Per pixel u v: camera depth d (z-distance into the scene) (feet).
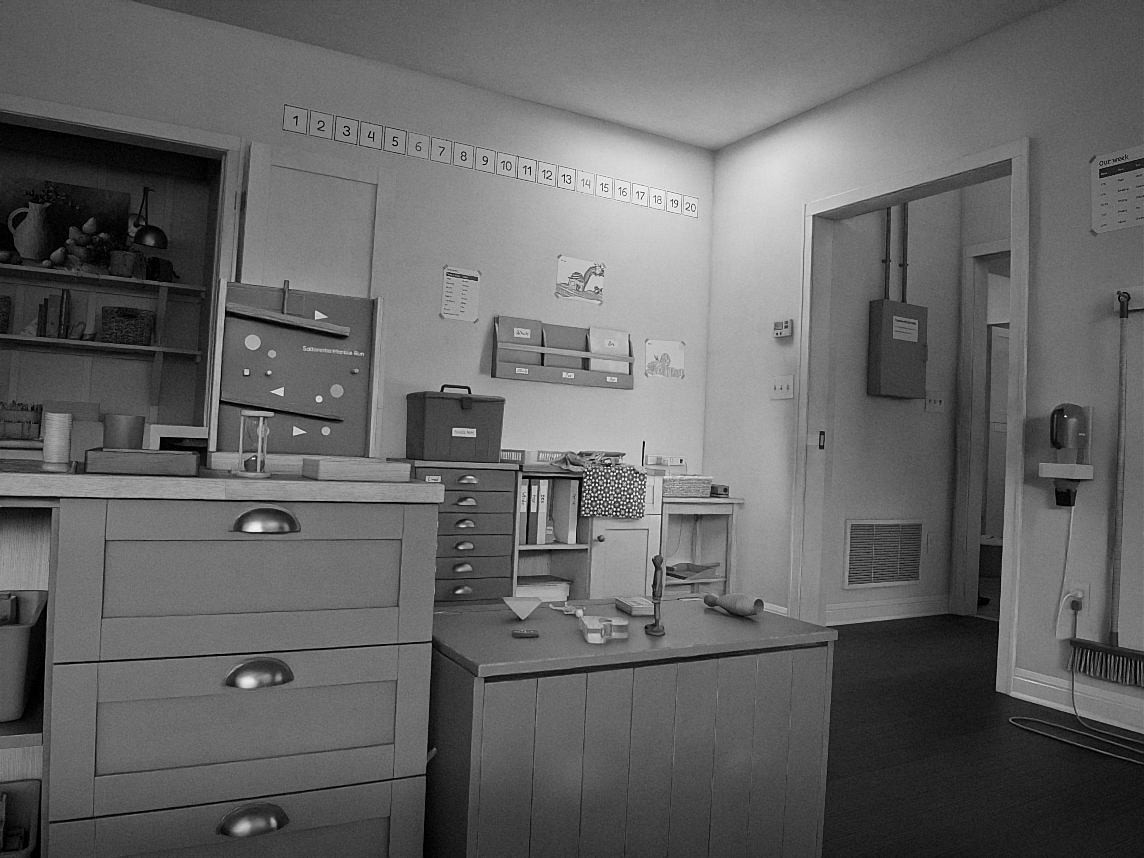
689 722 4.990
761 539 14.032
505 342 13.503
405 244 12.786
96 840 3.613
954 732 8.473
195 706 3.854
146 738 3.747
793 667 5.404
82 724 3.596
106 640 3.651
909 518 14.923
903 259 14.741
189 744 3.838
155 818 3.736
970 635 13.413
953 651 12.216
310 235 11.776
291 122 11.943
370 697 4.264
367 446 5.268
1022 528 9.986
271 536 4.008
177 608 3.821
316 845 4.120
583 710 4.631
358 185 12.118
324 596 4.155
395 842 4.294
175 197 13.981
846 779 7.128
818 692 5.514
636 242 14.857
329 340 5.217
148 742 3.751
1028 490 9.949
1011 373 10.183
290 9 11.058
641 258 14.908
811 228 13.344
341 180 11.994
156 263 13.314
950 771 7.370
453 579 11.701
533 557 13.746
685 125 14.569
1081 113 9.566
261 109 11.741
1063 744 8.151
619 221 14.685
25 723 3.678
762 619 5.820
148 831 3.720
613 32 11.372
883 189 12.095
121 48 10.842
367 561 4.263
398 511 4.318
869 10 10.381
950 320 15.521
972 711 9.224
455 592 11.645
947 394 15.462
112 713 3.680
